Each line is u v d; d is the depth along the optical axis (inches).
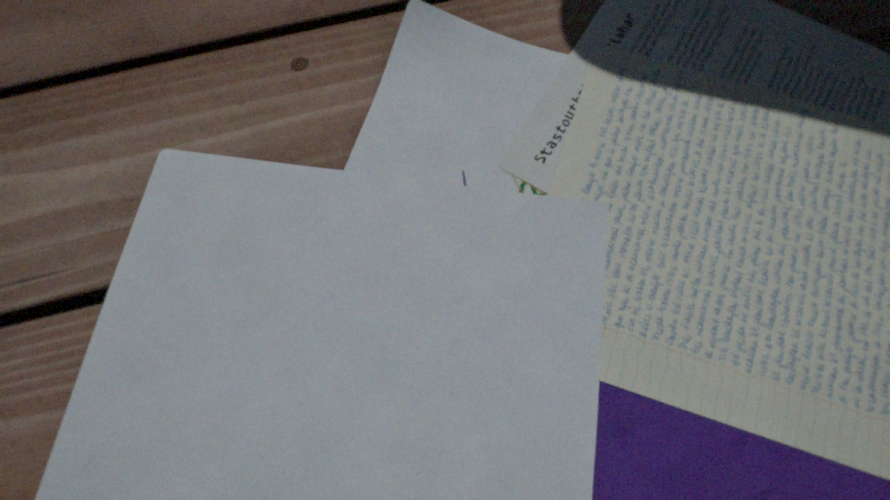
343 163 14.02
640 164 13.88
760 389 11.99
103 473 11.49
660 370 12.14
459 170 13.90
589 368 12.14
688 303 12.68
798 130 14.22
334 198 13.62
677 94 14.59
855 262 13.02
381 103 14.60
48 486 11.40
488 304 12.68
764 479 11.41
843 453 11.55
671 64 14.94
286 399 12.02
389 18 15.56
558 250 13.11
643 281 12.85
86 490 11.37
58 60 15.10
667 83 14.72
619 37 15.28
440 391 12.03
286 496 11.33
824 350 12.27
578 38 15.34
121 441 11.72
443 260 13.08
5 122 14.46
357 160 14.02
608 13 15.57
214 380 12.16
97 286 12.93
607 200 13.52
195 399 12.02
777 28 15.44
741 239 13.22
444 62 14.97
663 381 12.06
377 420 11.85
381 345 12.41
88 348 12.39
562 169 13.84
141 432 11.78
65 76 15.06
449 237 13.27
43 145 14.23
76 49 15.23
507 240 13.23
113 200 13.69
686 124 14.27
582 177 13.75
